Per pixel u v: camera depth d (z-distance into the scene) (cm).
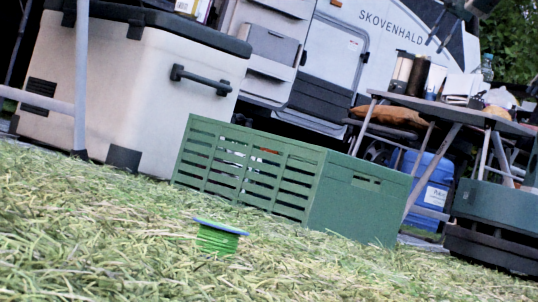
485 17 406.2
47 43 353.3
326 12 695.2
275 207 283.2
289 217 283.6
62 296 80.6
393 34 736.4
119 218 157.4
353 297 135.4
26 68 644.4
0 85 331.1
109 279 91.2
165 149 328.3
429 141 504.2
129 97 321.6
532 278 384.7
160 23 319.7
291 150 282.9
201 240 146.4
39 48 355.7
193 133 305.2
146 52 320.7
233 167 294.2
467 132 482.2
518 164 493.3
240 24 638.1
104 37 334.2
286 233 238.3
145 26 322.7
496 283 264.1
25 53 642.1
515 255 352.6
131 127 320.7
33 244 96.5
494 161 1194.9
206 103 334.6
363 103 728.6
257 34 637.5
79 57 305.1
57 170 218.2
